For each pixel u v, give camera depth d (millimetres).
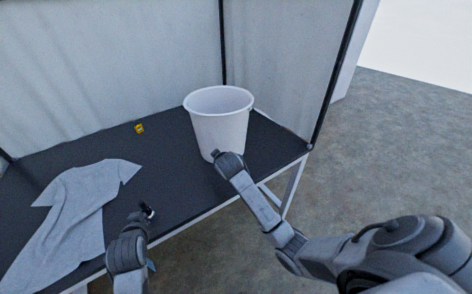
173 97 1168
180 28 959
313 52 661
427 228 157
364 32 2393
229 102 802
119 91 973
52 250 463
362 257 210
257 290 1032
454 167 1736
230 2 942
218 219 1417
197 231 1342
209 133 640
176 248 1243
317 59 658
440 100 3088
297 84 797
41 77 743
